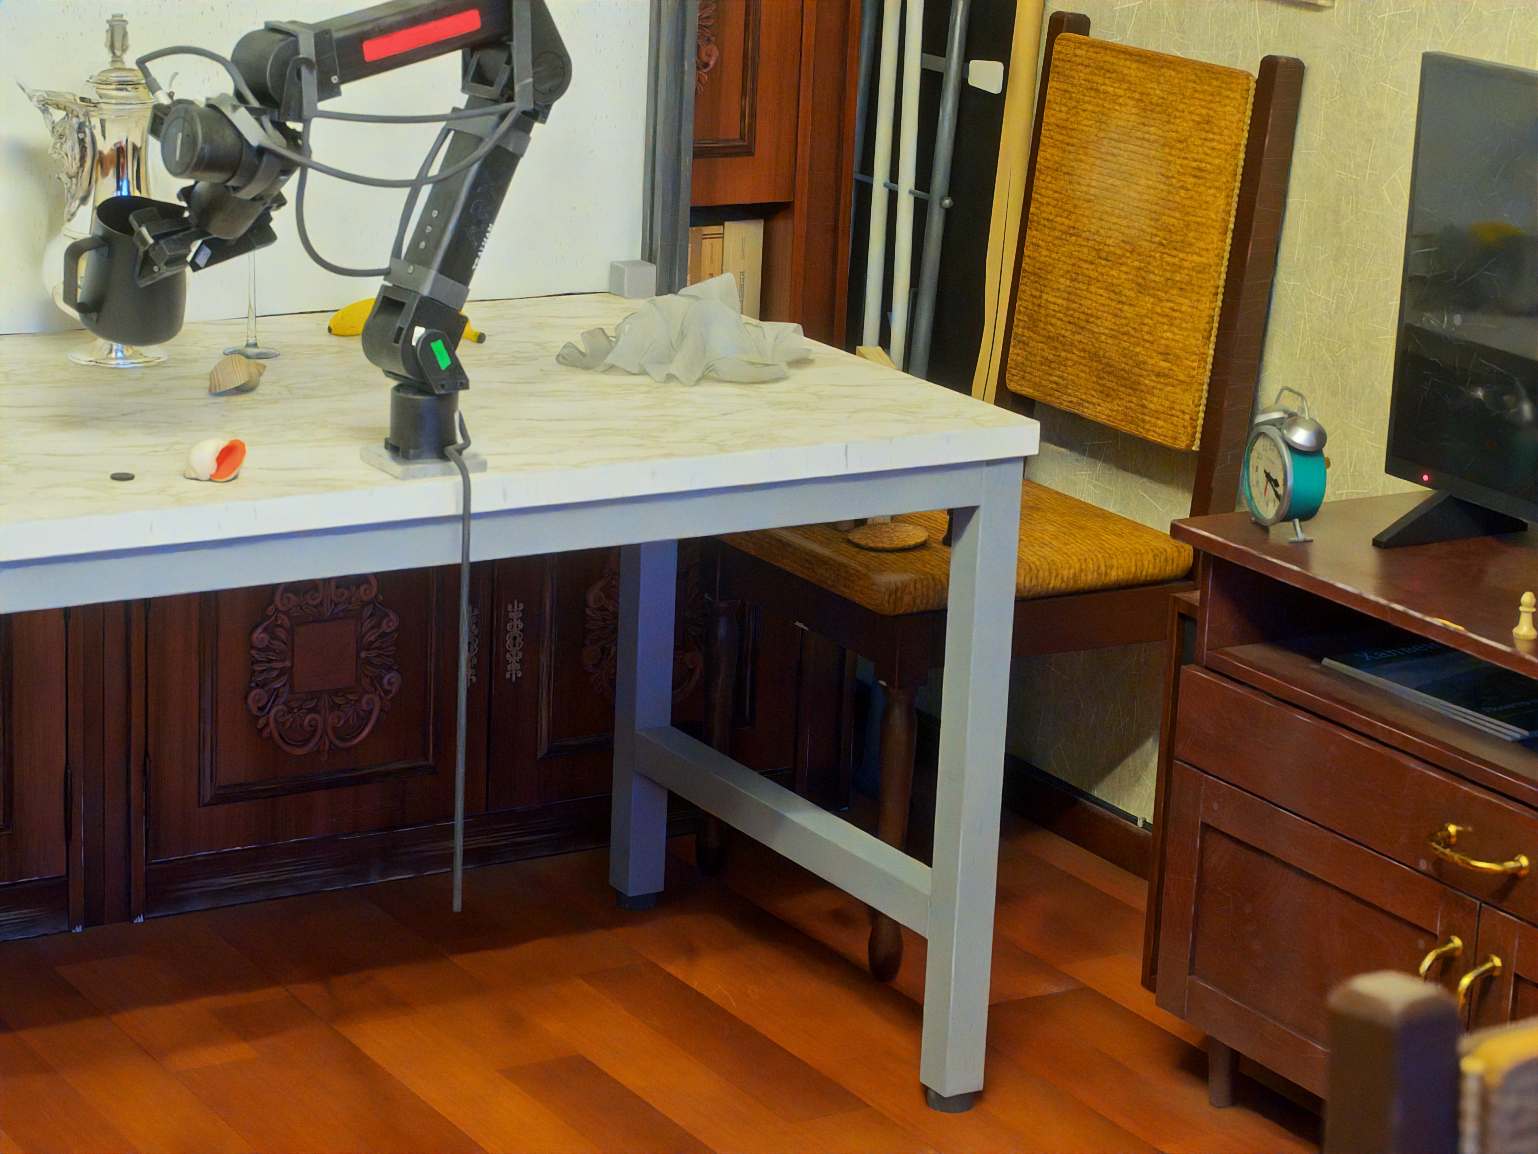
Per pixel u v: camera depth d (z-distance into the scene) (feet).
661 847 14.265
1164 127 13.984
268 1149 12.019
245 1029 12.979
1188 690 12.339
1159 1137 12.431
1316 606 12.552
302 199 10.426
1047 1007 13.516
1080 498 15.080
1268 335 13.961
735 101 14.662
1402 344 12.188
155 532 10.416
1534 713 11.670
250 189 10.356
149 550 10.456
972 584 12.056
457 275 10.833
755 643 15.072
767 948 13.965
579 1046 12.965
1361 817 11.650
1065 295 14.462
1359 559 11.826
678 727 14.964
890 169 15.725
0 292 12.531
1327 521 12.289
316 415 11.605
